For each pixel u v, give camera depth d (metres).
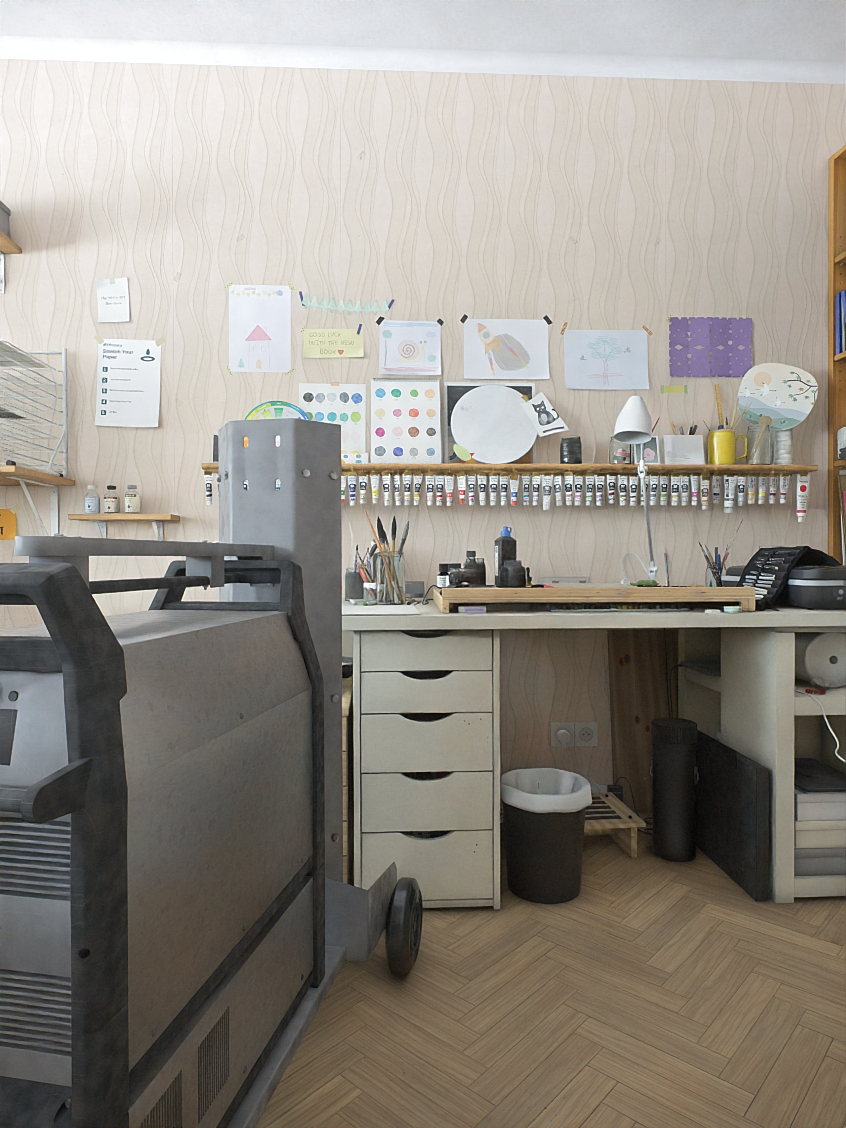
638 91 2.520
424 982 1.479
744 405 2.521
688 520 2.544
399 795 1.763
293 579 1.230
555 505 2.520
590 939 1.643
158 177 2.442
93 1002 0.652
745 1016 1.367
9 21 2.305
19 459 2.428
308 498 1.406
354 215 2.476
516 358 2.504
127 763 0.714
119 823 0.681
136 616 1.108
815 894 1.818
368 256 2.479
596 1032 1.322
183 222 2.447
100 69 2.429
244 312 2.459
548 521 2.519
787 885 1.812
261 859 1.020
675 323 2.526
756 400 2.512
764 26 2.338
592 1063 1.242
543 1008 1.393
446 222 2.491
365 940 1.362
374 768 1.759
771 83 2.543
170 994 0.784
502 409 2.473
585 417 2.522
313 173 2.467
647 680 2.502
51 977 0.697
